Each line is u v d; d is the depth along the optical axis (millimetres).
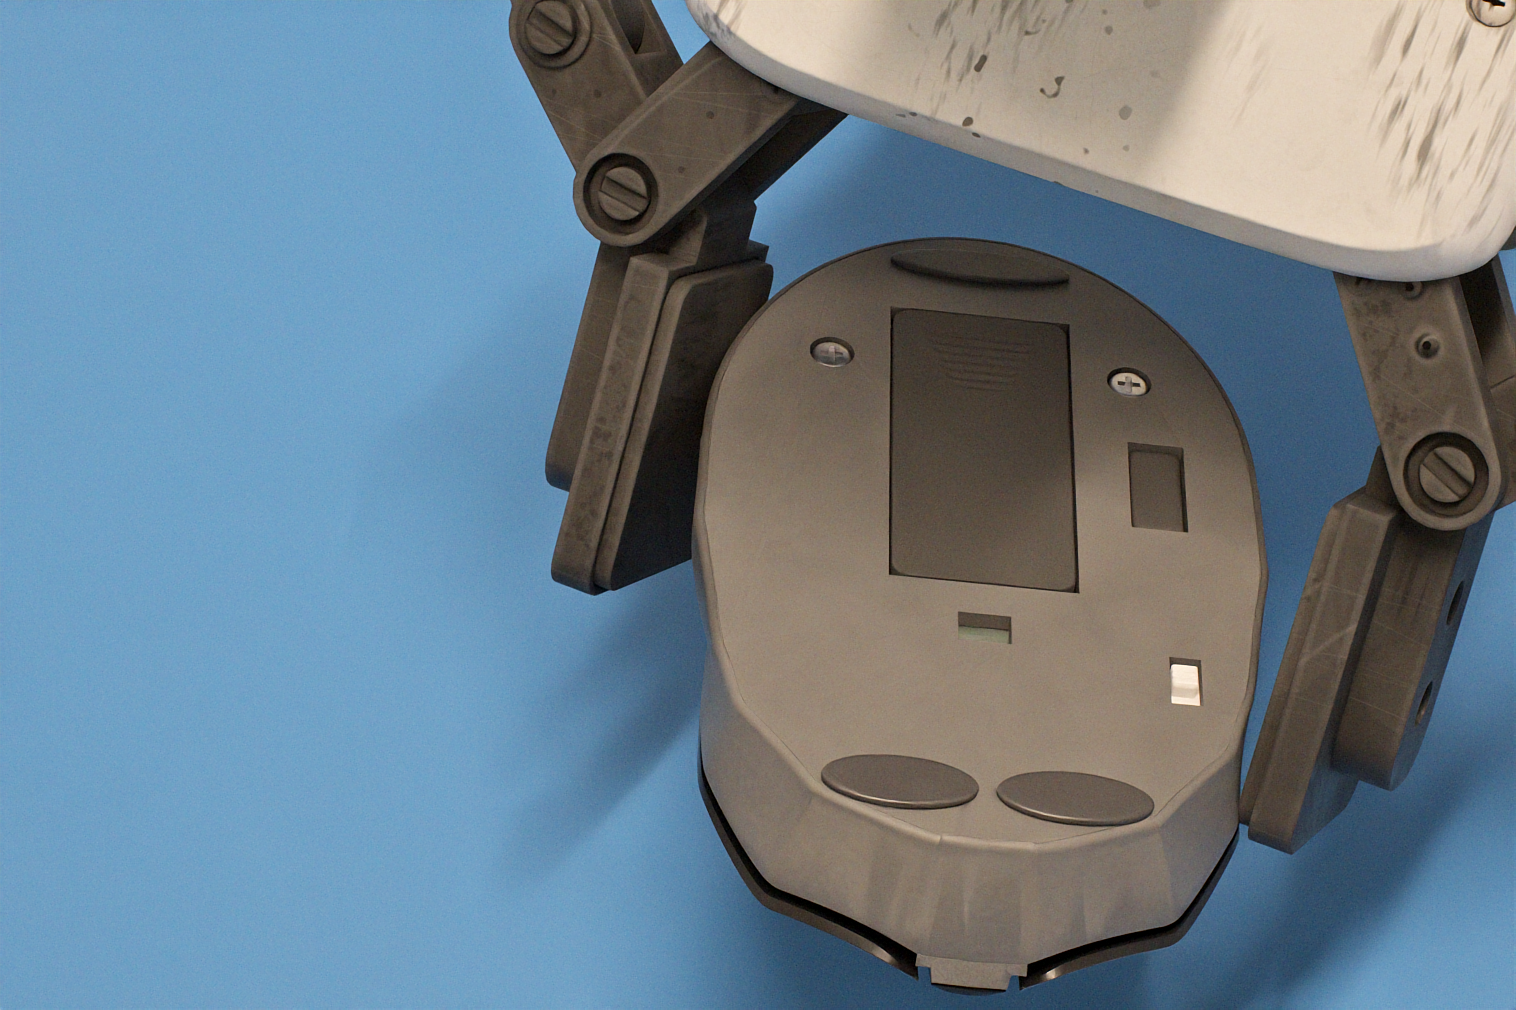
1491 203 467
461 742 576
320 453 607
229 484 604
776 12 490
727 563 497
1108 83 477
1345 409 602
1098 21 475
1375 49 465
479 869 563
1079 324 535
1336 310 612
